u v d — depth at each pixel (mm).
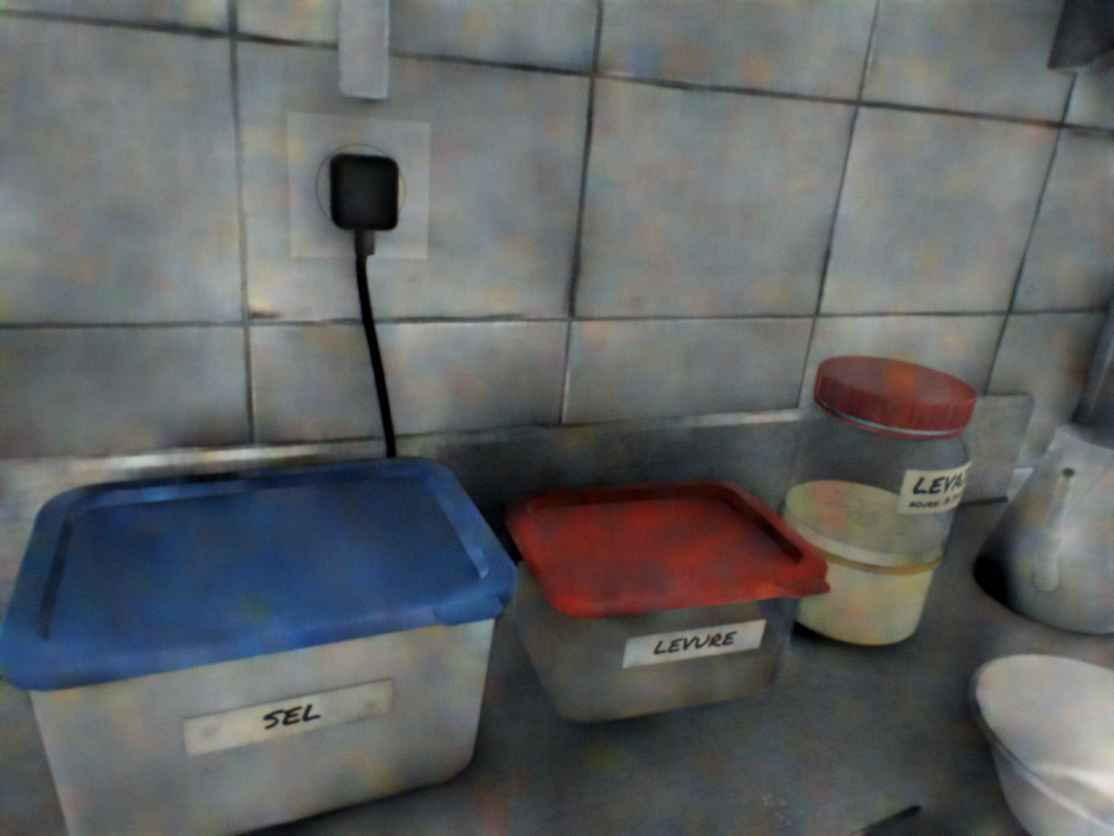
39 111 401
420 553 376
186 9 408
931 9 562
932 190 618
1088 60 584
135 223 433
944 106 594
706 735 432
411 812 370
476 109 475
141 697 300
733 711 451
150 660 288
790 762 419
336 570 357
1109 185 684
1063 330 727
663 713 445
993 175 634
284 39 429
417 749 365
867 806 396
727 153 544
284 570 354
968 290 668
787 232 584
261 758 333
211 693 311
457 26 456
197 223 444
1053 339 727
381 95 442
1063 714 430
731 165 549
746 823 380
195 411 479
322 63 438
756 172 557
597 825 372
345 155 441
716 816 382
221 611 323
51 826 347
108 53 403
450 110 470
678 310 574
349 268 482
